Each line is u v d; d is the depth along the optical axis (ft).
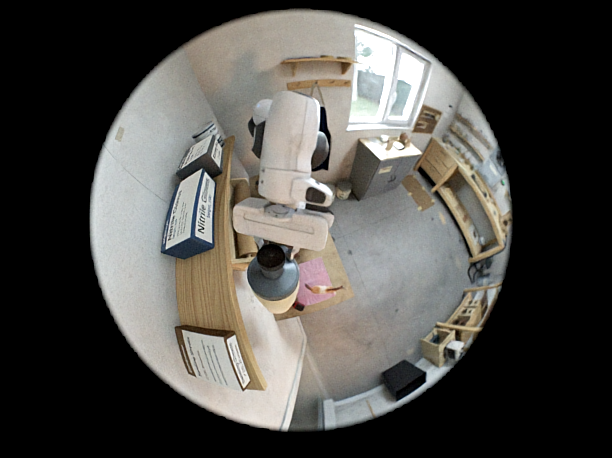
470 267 3.014
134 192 0.447
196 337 0.402
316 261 2.719
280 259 0.803
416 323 3.111
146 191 0.572
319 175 5.415
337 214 5.917
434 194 5.760
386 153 3.558
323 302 2.311
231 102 2.006
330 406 1.536
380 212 5.701
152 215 0.620
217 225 0.852
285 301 0.964
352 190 6.308
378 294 4.117
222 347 0.389
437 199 5.573
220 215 0.890
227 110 2.138
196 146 1.024
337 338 3.560
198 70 0.972
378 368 2.510
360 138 4.044
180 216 0.651
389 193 6.135
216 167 1.041
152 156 0.617
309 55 1.417
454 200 4.619
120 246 0.284
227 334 0.454
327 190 0.639
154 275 0.504
